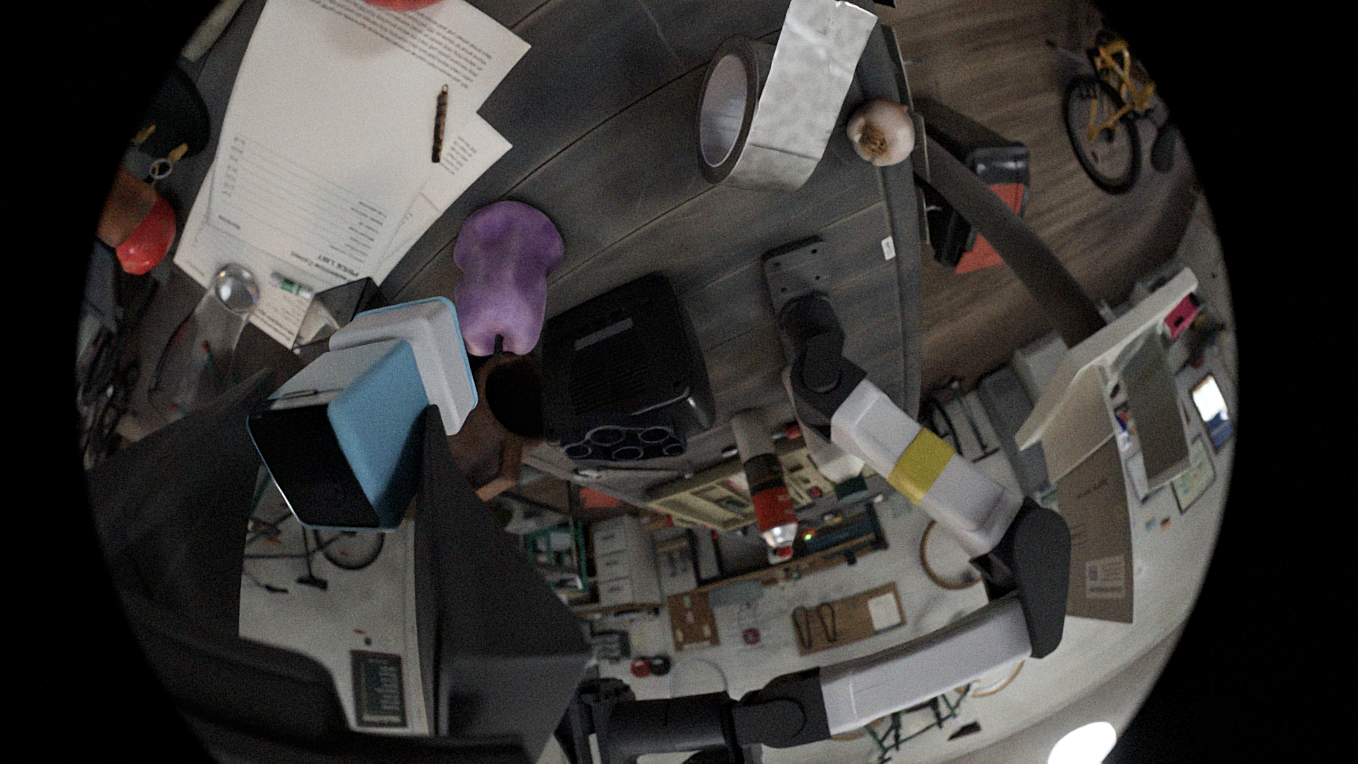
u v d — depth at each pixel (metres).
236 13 0.092
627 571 3.498
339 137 0.218
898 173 0.328
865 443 0.346
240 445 0.062
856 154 0.311
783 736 0.234
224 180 0.194
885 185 0.344
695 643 3.303
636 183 0.319
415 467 0.093
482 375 0.400
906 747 1.974
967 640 0.226
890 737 2.092
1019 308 2.056
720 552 3.621
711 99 0.252
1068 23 0.552
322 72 0.171
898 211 0.368
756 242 0.389
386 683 2.303
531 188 0.306
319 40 0.150
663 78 0.246
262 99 0.162
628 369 0.352
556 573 1.915
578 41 0.214
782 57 0.159
